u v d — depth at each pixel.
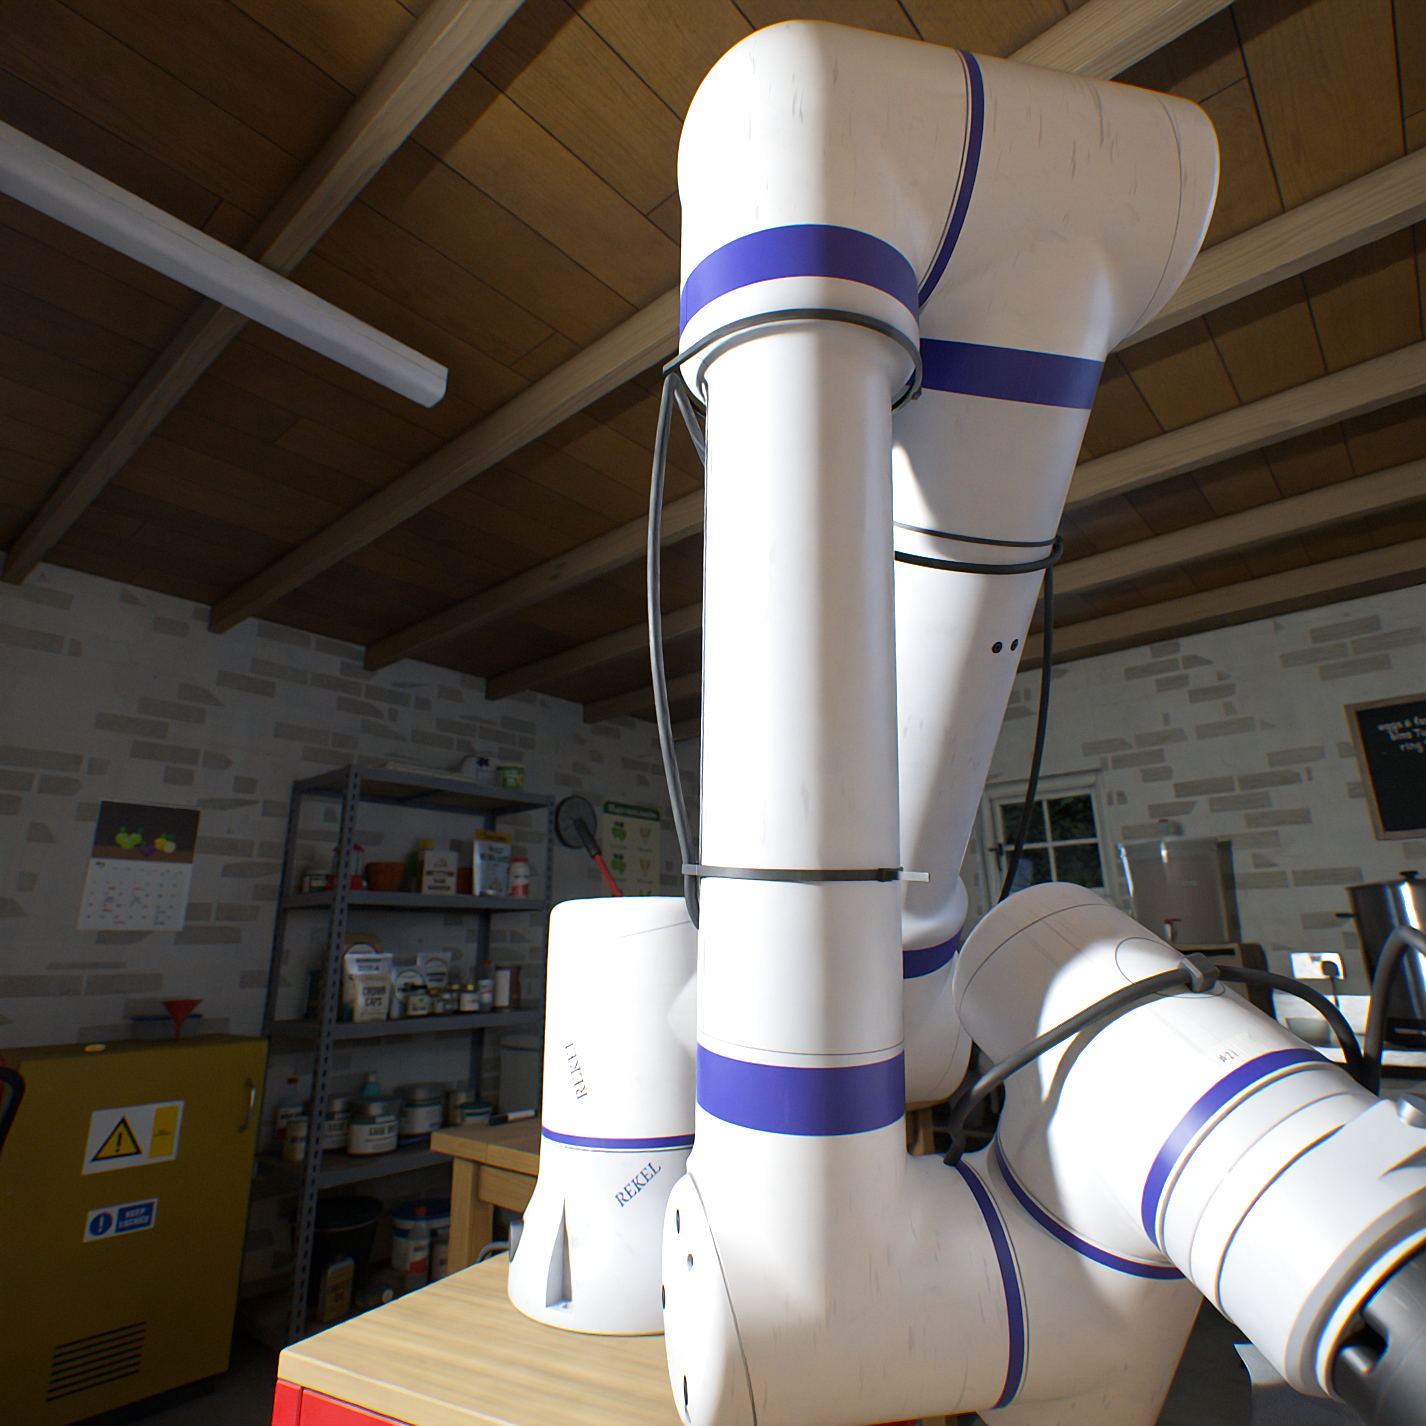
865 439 0.410
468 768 3.584
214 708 3.063
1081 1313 0.364
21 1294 2.079
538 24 1.186
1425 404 2.055
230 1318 2.391
